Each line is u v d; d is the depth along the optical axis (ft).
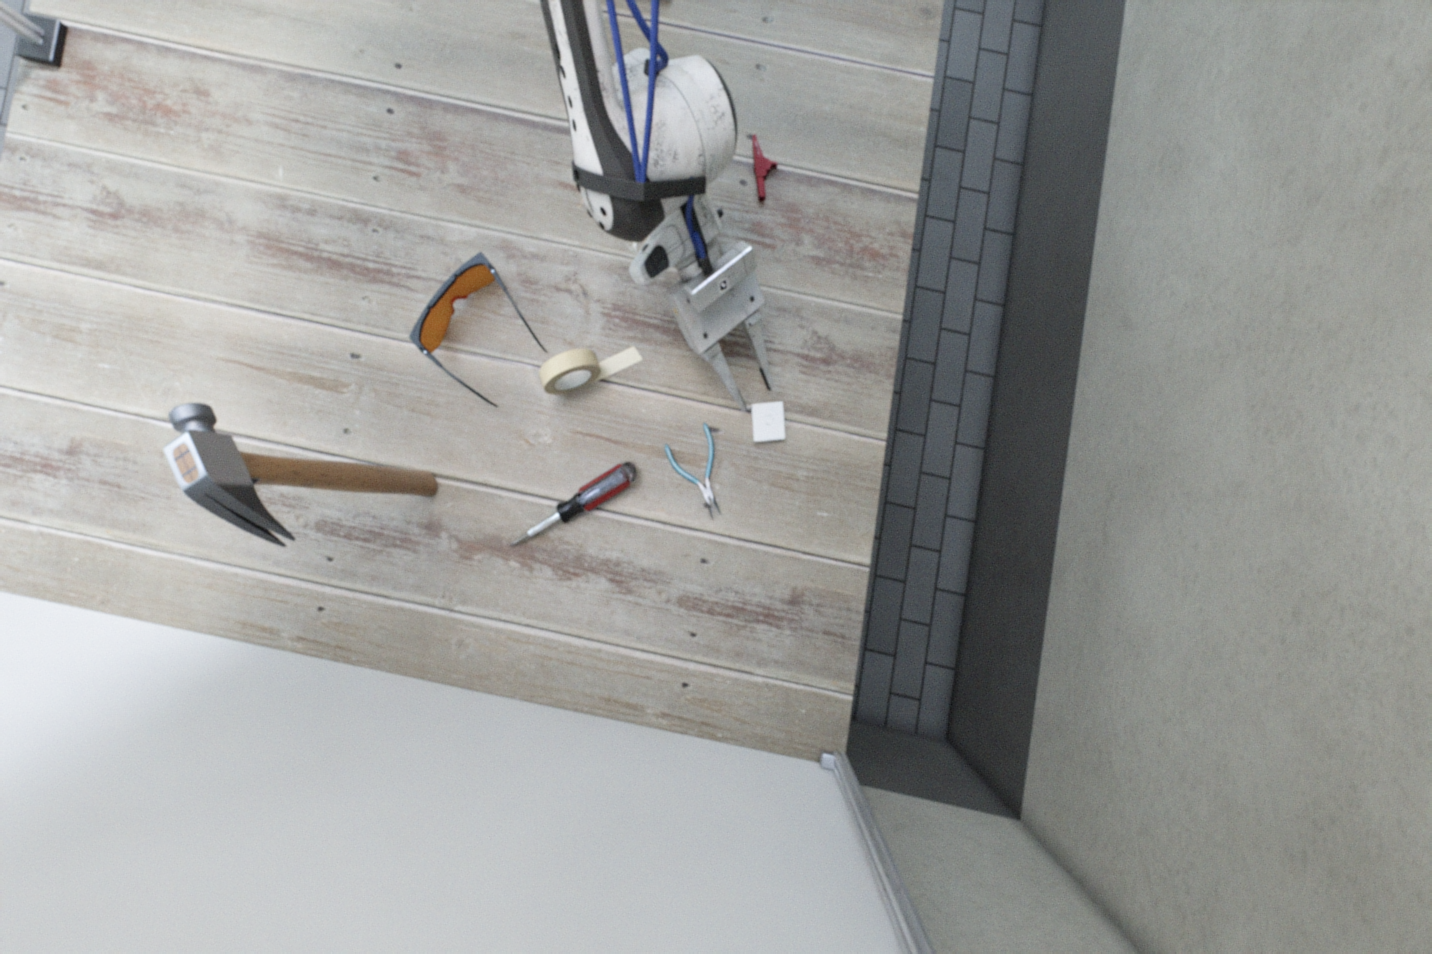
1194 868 2.327
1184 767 2.446
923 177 5.016
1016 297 4.765
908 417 4.940
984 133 5.030
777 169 2.492
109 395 2.456
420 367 2.460
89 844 1.209
